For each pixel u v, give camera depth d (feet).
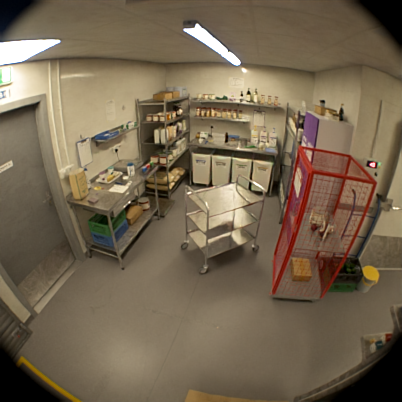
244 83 12.649
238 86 12.843
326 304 6.433
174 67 13.281
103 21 2.929
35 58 4.303
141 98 11.391
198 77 13.235
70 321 5.784
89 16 2.485
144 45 6.081
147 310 6.674
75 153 7.485
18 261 5.429
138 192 12.302
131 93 10.352
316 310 6.289
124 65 9.150
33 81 4.785
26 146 5.508
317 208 6.636
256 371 4.599
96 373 4.276
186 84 13.662
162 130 11.452
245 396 3.881
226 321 6.332
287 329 5.808
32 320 5.328
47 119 5.773
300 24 2.915
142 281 7.837
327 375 3.928
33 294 5.948
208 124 14.581
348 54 4.110
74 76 6.428
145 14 2.921
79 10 2.108
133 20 3.204
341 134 6.163
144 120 11.935
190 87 13.694
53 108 5.939
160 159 12.282
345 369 3.896
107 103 8.724
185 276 8.152
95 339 5.370
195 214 8.920
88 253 8.592
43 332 5.074
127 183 8.415
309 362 4.533
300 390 3.726
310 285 6.898
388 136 5.346
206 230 7.345
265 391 3.941
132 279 7.890
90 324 5.853
